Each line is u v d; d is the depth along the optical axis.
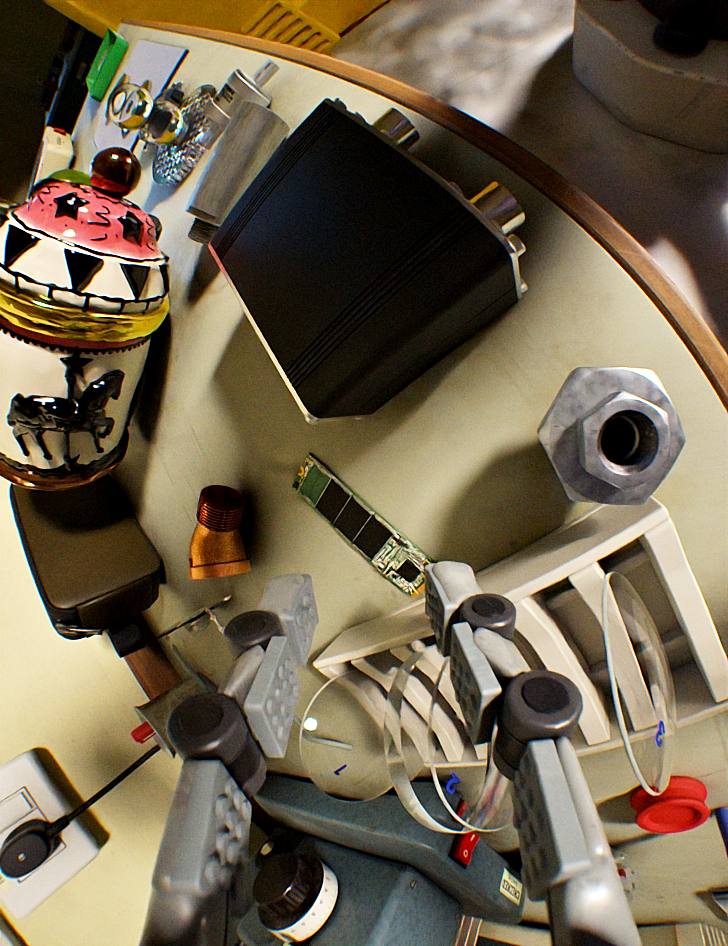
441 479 0.120
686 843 0.075
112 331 0.126
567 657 0.086
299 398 0.095
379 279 0.076
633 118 0.089
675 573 0.066
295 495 0.158
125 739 0.242
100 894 0.115
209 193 0.118
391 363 0.088
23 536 0.181
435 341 0.090
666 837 0.081
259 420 0.161
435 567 0.085
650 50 0.055
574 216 0.078
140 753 0.243
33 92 0.587
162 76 0.163
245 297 0.099
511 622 0.059
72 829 0.130
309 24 0.502
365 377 0.087
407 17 0.126
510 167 0.083
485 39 0.112
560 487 0.100
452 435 0.115
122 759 0.225
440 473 0.120
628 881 0.077
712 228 0.093
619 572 0.084
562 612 0.100
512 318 0.097
